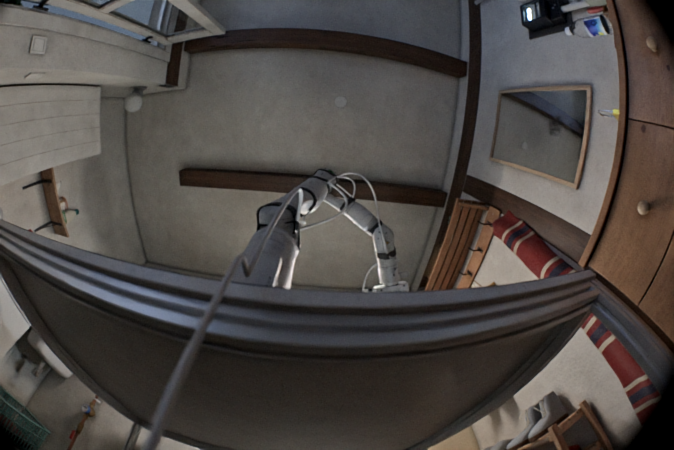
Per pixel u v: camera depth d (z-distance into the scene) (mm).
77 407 508
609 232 275
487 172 1289
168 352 263
